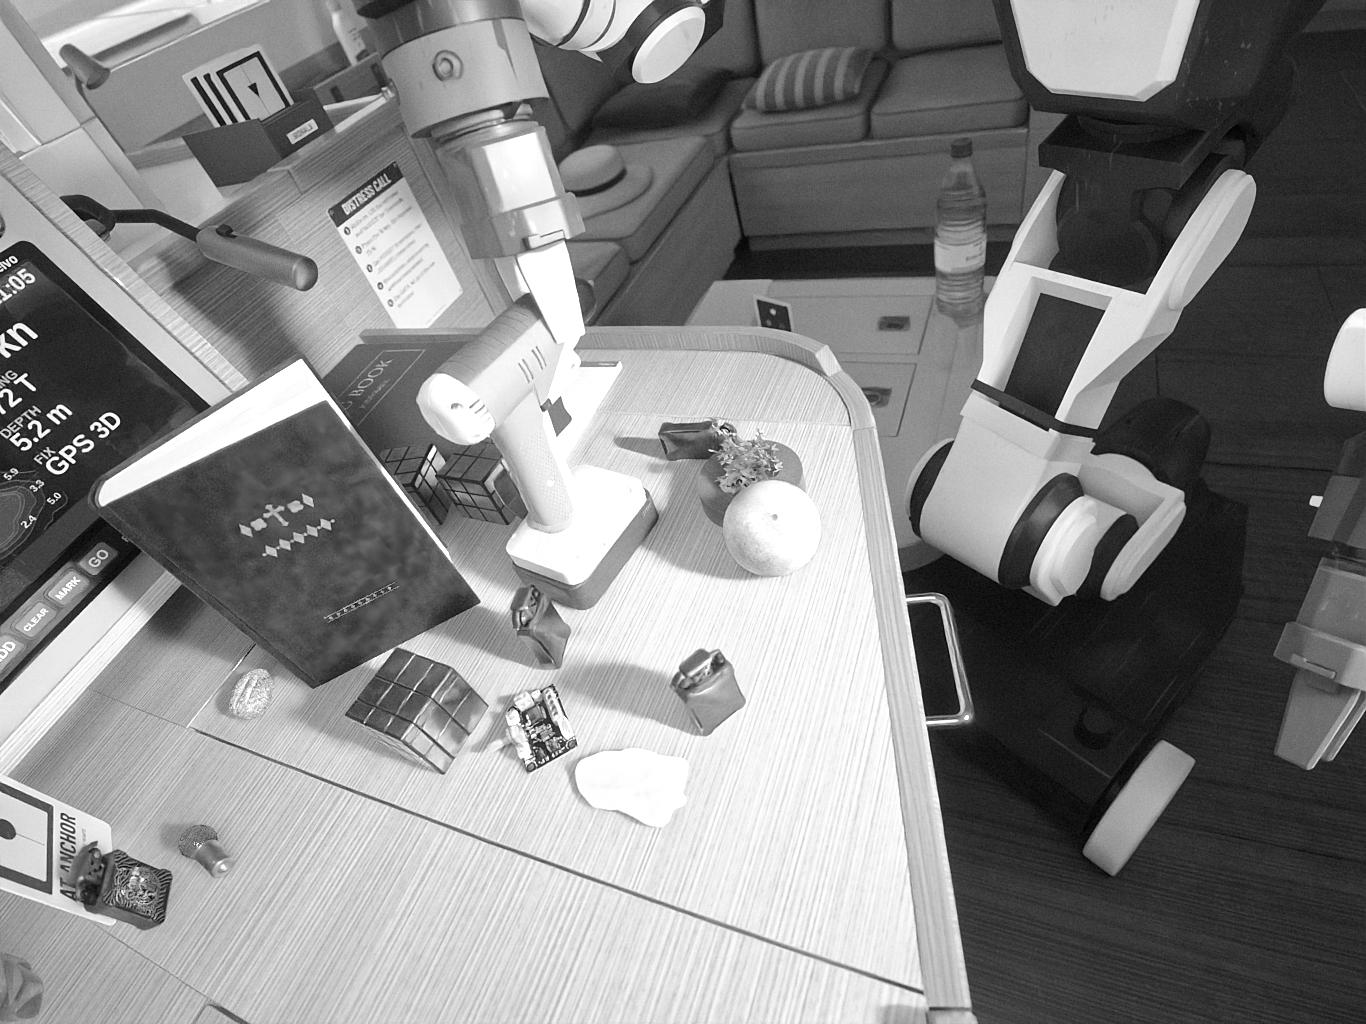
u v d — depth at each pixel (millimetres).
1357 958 880
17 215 539
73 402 554
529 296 469
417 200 1017
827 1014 344
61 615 540
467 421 425
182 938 445
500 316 460
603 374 761
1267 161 2199
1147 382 1661
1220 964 913
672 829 424
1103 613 1110
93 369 567
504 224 407
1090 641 1084
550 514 521
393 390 829
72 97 795
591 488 551
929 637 1128
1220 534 1155
